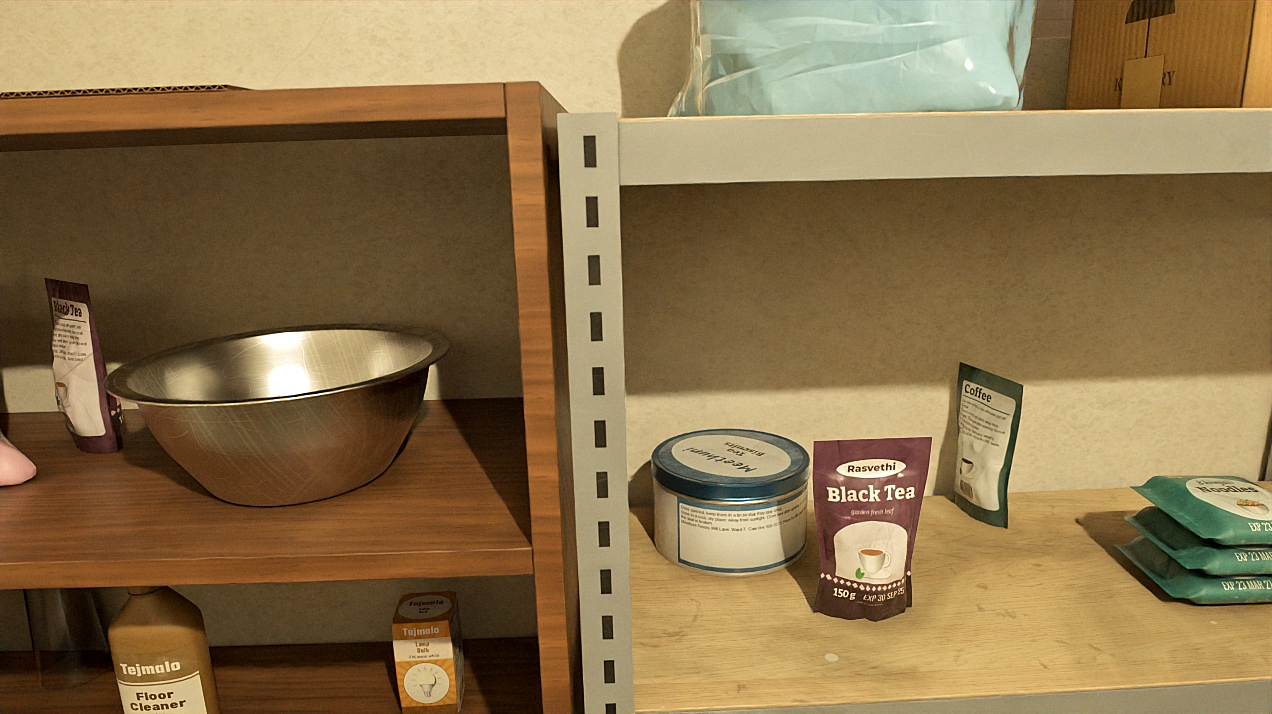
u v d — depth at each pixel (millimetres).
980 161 520
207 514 643
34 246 896
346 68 861
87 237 896
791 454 859
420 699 864
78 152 873
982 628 707
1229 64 590
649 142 511
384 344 808
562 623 590
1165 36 652
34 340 922
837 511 707
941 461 992
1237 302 954
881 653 677
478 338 937
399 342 797
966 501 929
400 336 797
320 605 1015
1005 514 890
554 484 563
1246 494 739
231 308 920
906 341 953
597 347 540
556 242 609
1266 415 991
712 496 788
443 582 1012
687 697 629
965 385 933
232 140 769
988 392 897
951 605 745
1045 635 694
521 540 589
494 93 501
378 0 845
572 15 855
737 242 919
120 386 618
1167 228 929
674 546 831
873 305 941
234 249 904
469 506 648
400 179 891
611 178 514
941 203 915
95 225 893
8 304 911
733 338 946
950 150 518
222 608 1013
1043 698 622
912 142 516
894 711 620
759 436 915
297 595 1011
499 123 581
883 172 520
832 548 717
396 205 898
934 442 986
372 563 576
